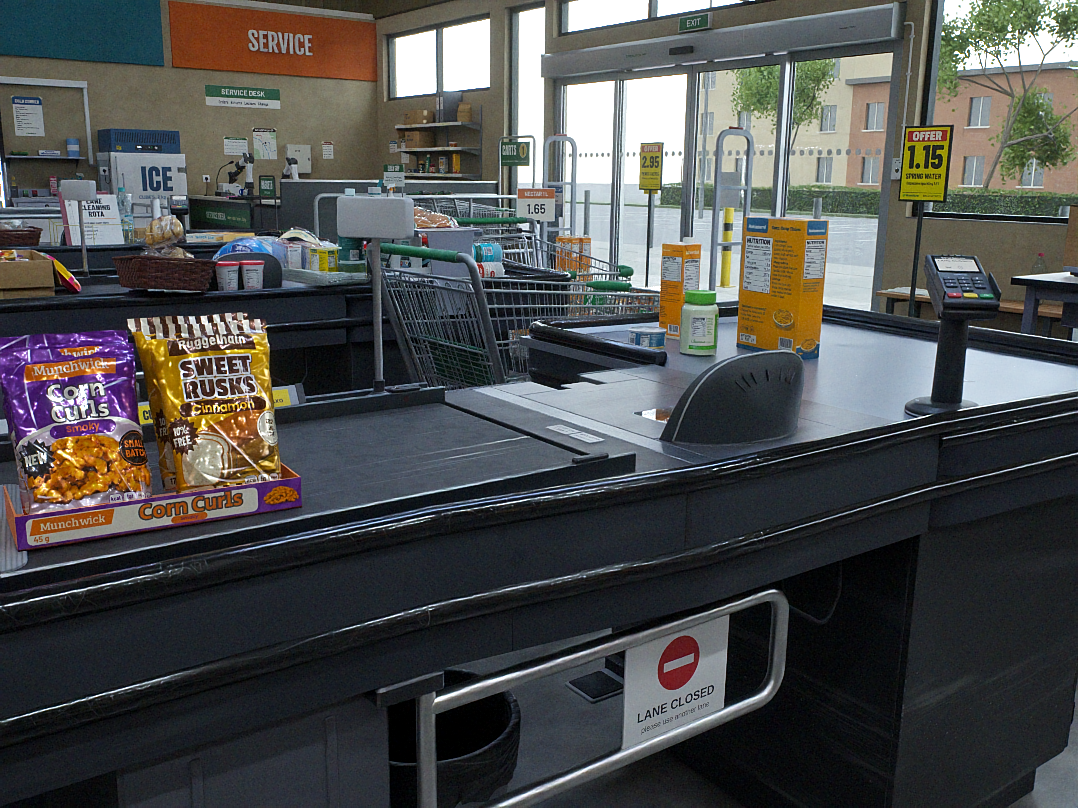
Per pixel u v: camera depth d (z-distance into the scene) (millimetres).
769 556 1315
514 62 11104
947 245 7044
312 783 1049
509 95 11206
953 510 1555
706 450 1367
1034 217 6592
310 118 13093
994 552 1720
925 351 2238
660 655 1302
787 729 1857
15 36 10955
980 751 1830
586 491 1119
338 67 13152
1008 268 6705
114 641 867
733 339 2367
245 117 12601
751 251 2182
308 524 1011
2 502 1105
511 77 11133
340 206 1546
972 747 1809
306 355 3493
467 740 1705
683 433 1395
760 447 1386
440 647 1079
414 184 10839
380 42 13311
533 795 1205
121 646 871
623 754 1287
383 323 3190
